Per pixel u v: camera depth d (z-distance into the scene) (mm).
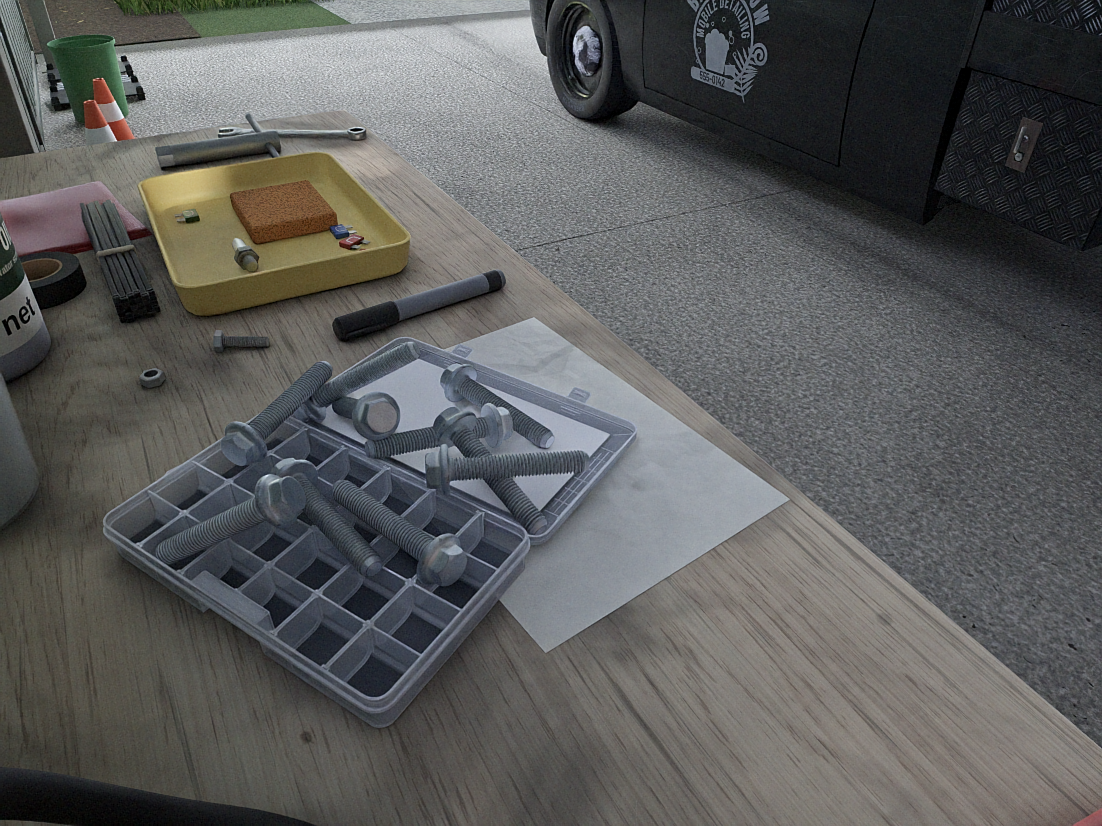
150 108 3967
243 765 295
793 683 331
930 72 2243
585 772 297
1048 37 1913
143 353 521
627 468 440
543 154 3513
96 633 341
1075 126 1934
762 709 320
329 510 361
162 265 625
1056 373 2176
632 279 2557
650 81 3376
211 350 526
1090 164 1929
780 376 2124
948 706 323
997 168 2145
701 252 2736
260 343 526
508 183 3215
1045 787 295
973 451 1884
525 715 316
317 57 4901
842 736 311
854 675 334
